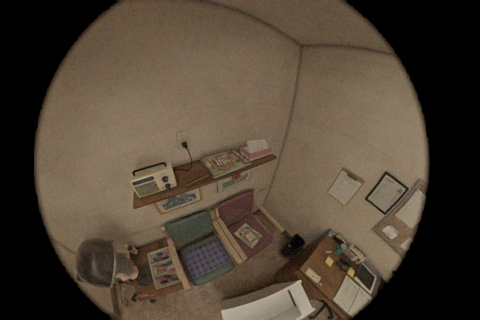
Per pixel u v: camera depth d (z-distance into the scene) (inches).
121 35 9.02
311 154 41.18
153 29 11.44
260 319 20.72
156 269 29.62
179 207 37.15
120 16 6.53
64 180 12.47
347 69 20.07
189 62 18.72
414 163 10.08
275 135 45.50
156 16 10.00
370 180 23.00
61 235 12.80
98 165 17.64
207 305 31.95
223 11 14.31
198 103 24.65
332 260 26.70
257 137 40.53
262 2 11.23
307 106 36.77
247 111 32.77
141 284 23.09
